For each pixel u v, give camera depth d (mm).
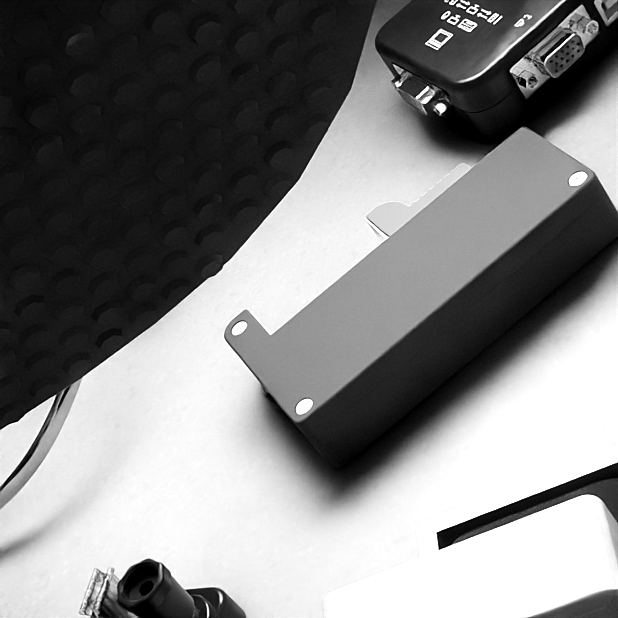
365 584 321
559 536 305
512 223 448
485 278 442
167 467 492
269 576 441
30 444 536
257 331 475
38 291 154
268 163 157
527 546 307
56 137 139
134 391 525
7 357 159
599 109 497
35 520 508
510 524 313
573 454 414
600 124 493
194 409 504
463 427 440
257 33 141
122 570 473
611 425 413
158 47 137
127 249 156
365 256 472
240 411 492
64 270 154
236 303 528
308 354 456
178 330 535
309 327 464
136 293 161
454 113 518
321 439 444
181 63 140
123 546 479
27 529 508
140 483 494
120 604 414
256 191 159
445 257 453
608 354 430
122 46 134
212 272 165
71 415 534
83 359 165
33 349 161
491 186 463
